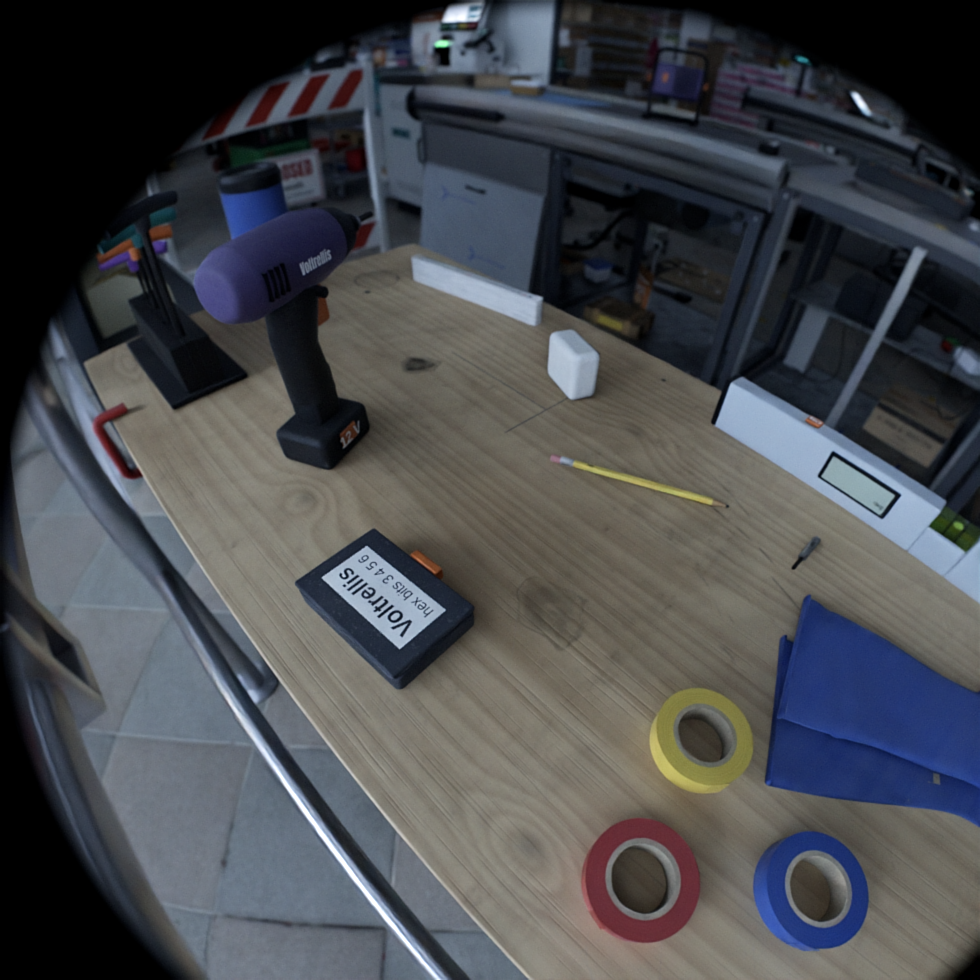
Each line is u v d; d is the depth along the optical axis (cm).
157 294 46.2
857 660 34.9
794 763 31.1
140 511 136.1
